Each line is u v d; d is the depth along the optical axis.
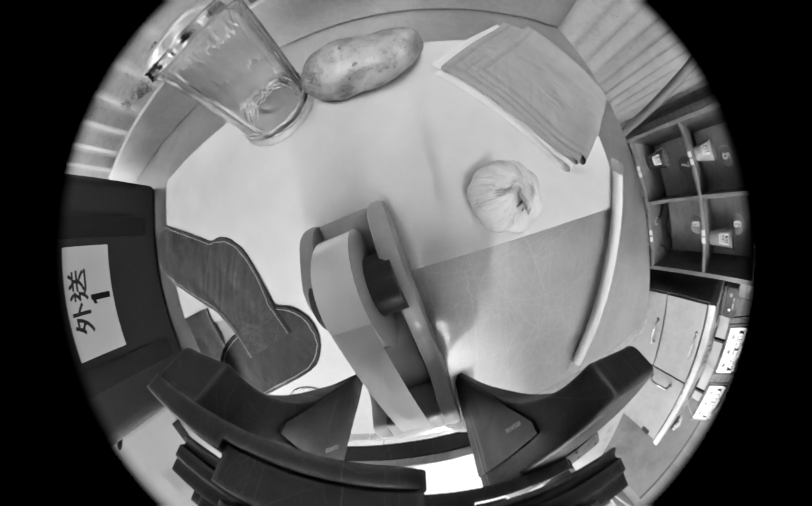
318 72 0.098
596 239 0.144
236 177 0.146
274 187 0.146
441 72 0.134
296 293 0.151
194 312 0.158
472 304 0.150
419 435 0.161
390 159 0.142
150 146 0.127
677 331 0.262
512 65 0.124
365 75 0.108
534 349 0.152
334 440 0.068
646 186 0.446
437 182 0.143
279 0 0.068
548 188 0.140
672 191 0.388
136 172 0.137
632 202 0.139
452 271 0.149
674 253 0.417
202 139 0.146
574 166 0.138
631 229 0.141
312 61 0.093
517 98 0.127
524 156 0.139
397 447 0.211
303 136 0.142
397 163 0.143
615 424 0.166
